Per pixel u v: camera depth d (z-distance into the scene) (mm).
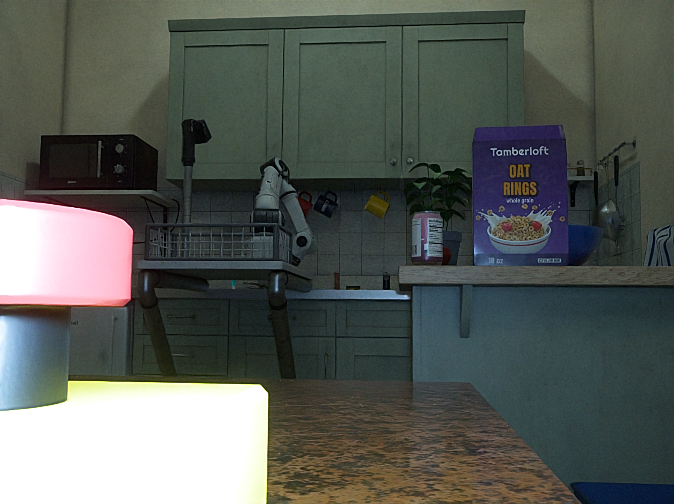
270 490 277
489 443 386
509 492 278
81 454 63
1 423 79
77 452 63
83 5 3812
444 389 672
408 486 286
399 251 3548
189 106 3385
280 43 3362
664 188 2570
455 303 1569
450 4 3631
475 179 1521
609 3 3267
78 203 3577
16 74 3320
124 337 3000
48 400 95
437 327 1568
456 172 1738
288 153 3314
